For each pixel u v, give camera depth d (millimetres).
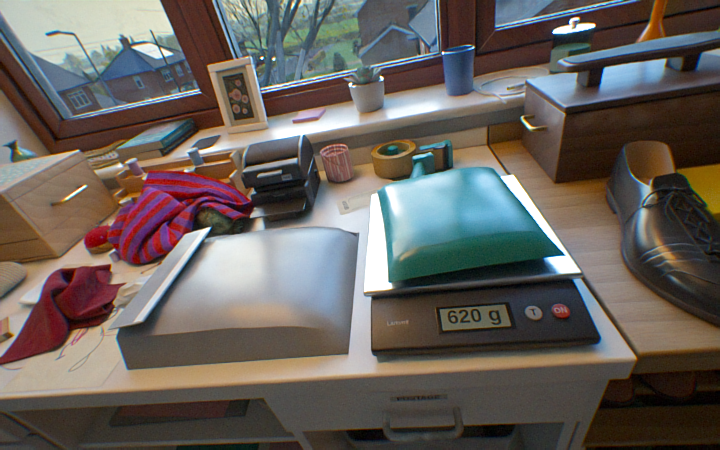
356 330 428
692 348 330
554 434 539
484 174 511
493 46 892
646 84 540
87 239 720
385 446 654
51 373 470
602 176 594
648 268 393
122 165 899
